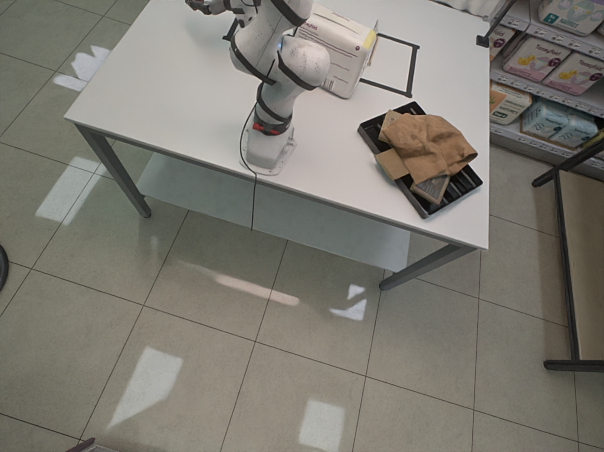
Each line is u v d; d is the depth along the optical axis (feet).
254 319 5.577
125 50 3.925
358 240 5.601
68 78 6.970
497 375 5.785
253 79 4.032
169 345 5.229
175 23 4.222
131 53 3.920
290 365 5.370
